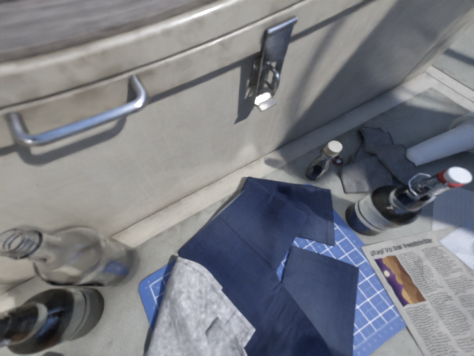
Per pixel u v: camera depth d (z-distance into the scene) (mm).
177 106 328
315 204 573
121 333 472
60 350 466
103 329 476
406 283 512
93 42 209
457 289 513
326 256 524
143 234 549
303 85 459
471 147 596
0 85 199
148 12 214
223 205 578
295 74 416
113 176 380
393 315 488
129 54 223
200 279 494
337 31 387
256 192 572
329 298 493
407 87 740
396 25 468
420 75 758
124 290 501
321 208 570
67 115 241
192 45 248
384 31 462
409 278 517
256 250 523
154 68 246
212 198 587
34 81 206
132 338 469
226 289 495
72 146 296
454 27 613
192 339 435
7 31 198
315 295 494
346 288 501
